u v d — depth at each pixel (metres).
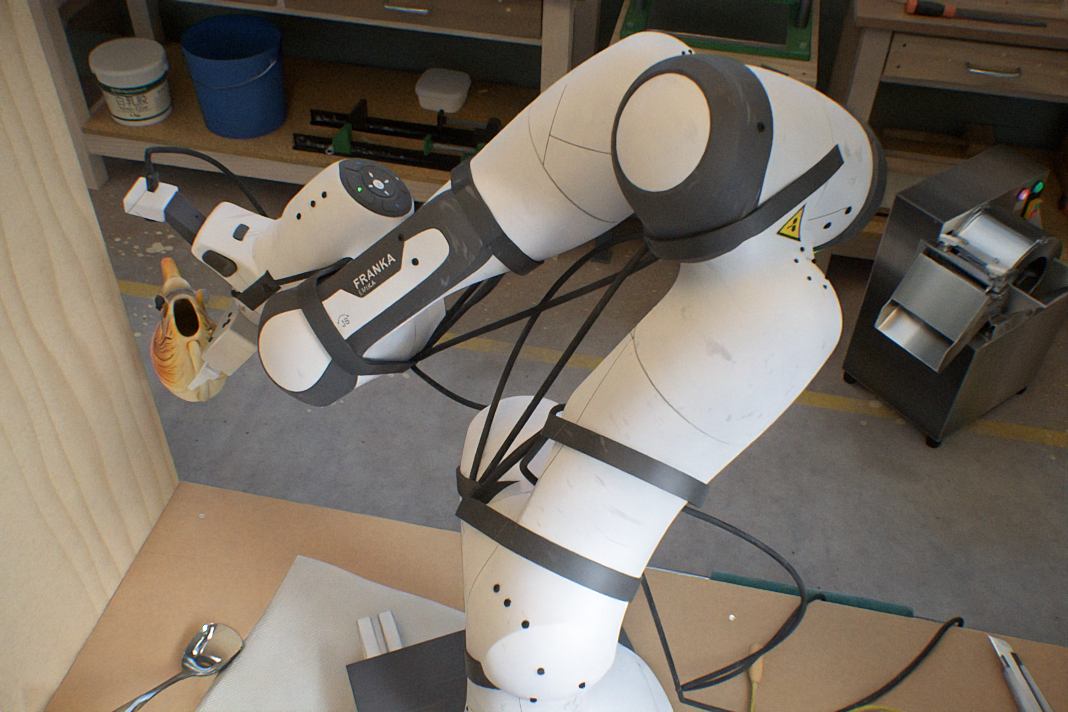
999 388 2.504
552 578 0.720
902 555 2.281
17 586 1.037
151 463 1.266
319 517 1.310
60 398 1.056
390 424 2.521
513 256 0.781
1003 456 2.493
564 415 0.739
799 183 0.629
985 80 2.412
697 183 0.602
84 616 1.171
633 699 1.005
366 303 0.814
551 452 0.736
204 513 1.310
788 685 1.160
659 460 0.691
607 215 0.767
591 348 2.728
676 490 0.691
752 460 2.465
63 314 1.038
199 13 3.386
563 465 0.724
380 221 0.894
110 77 2.930
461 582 1.246
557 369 0.770
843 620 1.221
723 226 0.616
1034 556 2.288
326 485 2.383
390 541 1.286
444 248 0.775
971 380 2.360
